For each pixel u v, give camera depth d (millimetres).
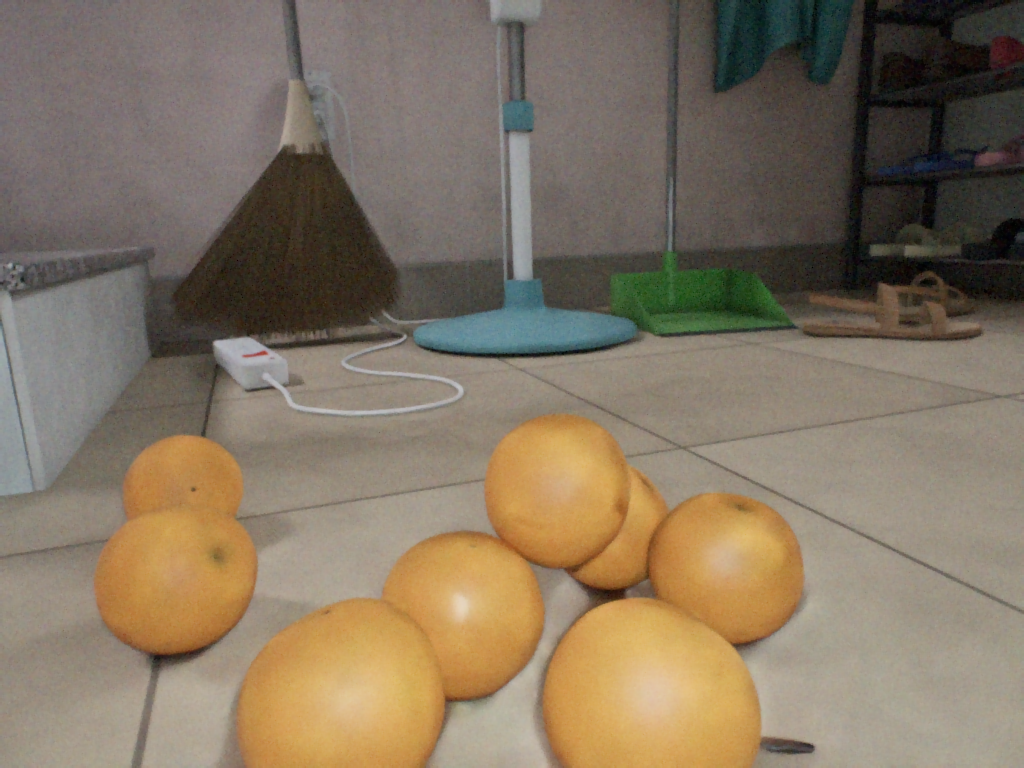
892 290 1124
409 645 237
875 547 421
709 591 305
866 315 1393
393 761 220
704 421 697
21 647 347
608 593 379
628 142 1621
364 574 409
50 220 1259
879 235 1938
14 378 543
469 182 1510
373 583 398
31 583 412
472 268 1542
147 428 740
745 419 699
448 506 505
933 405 727
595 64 1557
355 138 1412
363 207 1444
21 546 463
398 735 220
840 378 861
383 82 1410
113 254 886
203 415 786
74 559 441
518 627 279
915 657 316
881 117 1860
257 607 377
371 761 215
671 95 1396
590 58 1550
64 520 503
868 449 597
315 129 1239
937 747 262
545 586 389
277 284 1213
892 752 260
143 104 1274
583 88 1558
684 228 1718
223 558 327
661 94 1626
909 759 257
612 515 299
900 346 1056
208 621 318
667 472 559
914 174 1670
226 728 285
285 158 1220
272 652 231
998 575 384
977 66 1557
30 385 555
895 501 487
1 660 337
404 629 243
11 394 545
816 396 779
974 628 336
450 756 266
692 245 1735
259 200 1204
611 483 300
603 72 1567
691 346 1115
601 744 207
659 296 1474
